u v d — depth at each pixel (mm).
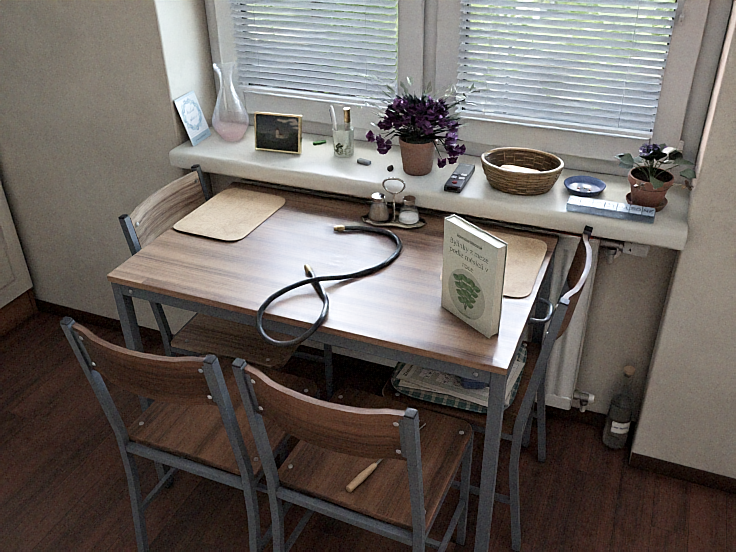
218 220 2010
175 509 2097
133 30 2122
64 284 2845
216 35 2297
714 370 1945
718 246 1774
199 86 2315
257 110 2349
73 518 2075
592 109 1929
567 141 2007
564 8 1820
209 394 1453
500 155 2015
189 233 1954
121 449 1756
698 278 1834
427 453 1687
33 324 2903
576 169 2062
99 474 2217
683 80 1815
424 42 2048
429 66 2078
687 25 1751
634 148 1946
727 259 1781
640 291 2067
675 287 1870
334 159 2157
